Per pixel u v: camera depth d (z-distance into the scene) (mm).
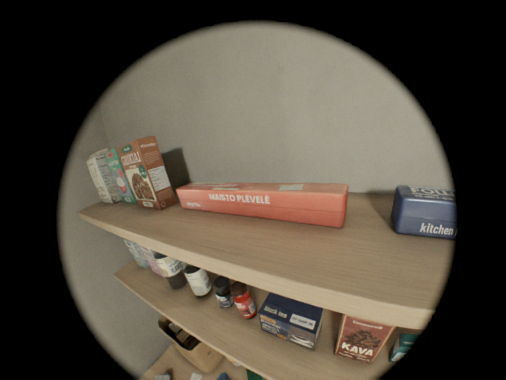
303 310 360
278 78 281
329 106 266
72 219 579
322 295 140
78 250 606
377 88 221
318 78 253
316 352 338
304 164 332
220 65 314
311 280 146
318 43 225
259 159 373
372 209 240
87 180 616
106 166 494
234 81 318
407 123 222
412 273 131
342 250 174
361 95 237
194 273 466
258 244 206
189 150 459
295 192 219
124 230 313
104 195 529
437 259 135
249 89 313
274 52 261
